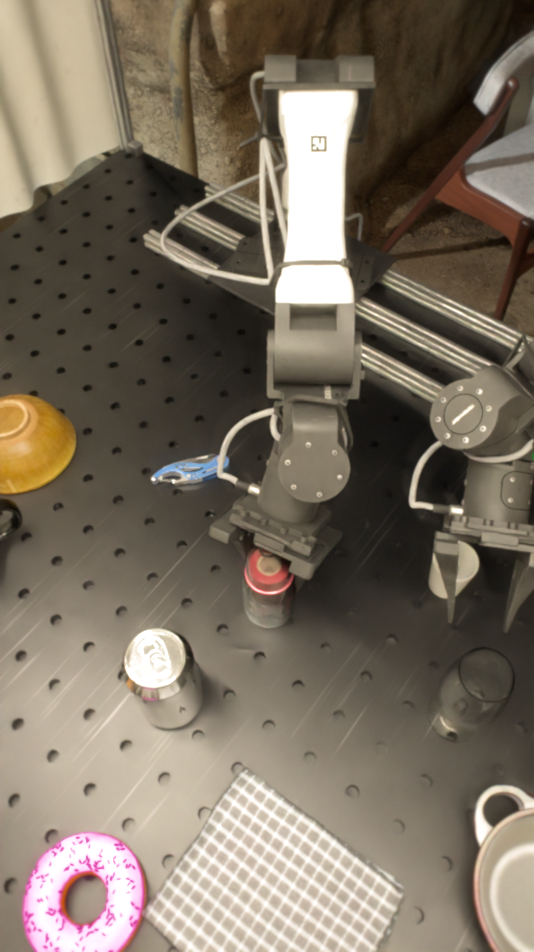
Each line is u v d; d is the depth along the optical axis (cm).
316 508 67.9
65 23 106.9
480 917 59.4
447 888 65.9
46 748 72.6
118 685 75.9
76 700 75.1
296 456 57.3
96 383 97.8
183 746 72.6
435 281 232.6
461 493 88.2
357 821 68.9
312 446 57.0
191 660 65.7
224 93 176.9
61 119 115.6
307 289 60.5
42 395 96.7
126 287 107.5
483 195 186.6
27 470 86.9
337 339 60.5
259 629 79.1
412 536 85.1
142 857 67.4
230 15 157.4
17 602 81.0
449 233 244.9
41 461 87.4
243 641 78.4
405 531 85.4
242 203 114.5
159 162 123.7
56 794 70.3
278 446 65.5
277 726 73.6
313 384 64.8
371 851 67.5
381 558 83.6
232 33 159.6
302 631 78.9
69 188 120.1
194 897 59.7
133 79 191.0
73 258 111.0
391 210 251.5
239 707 74.6
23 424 86.4
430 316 104.0
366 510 87.0
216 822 62.9
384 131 244.0
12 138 108.6
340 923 59.4
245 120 191.6
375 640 78.4
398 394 96.4
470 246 241.4
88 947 60.7
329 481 58.1
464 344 101.1
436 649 77.8
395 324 100.5
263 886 60.1
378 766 71.5
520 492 62.9
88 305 105.6
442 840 68.0
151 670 64.4
